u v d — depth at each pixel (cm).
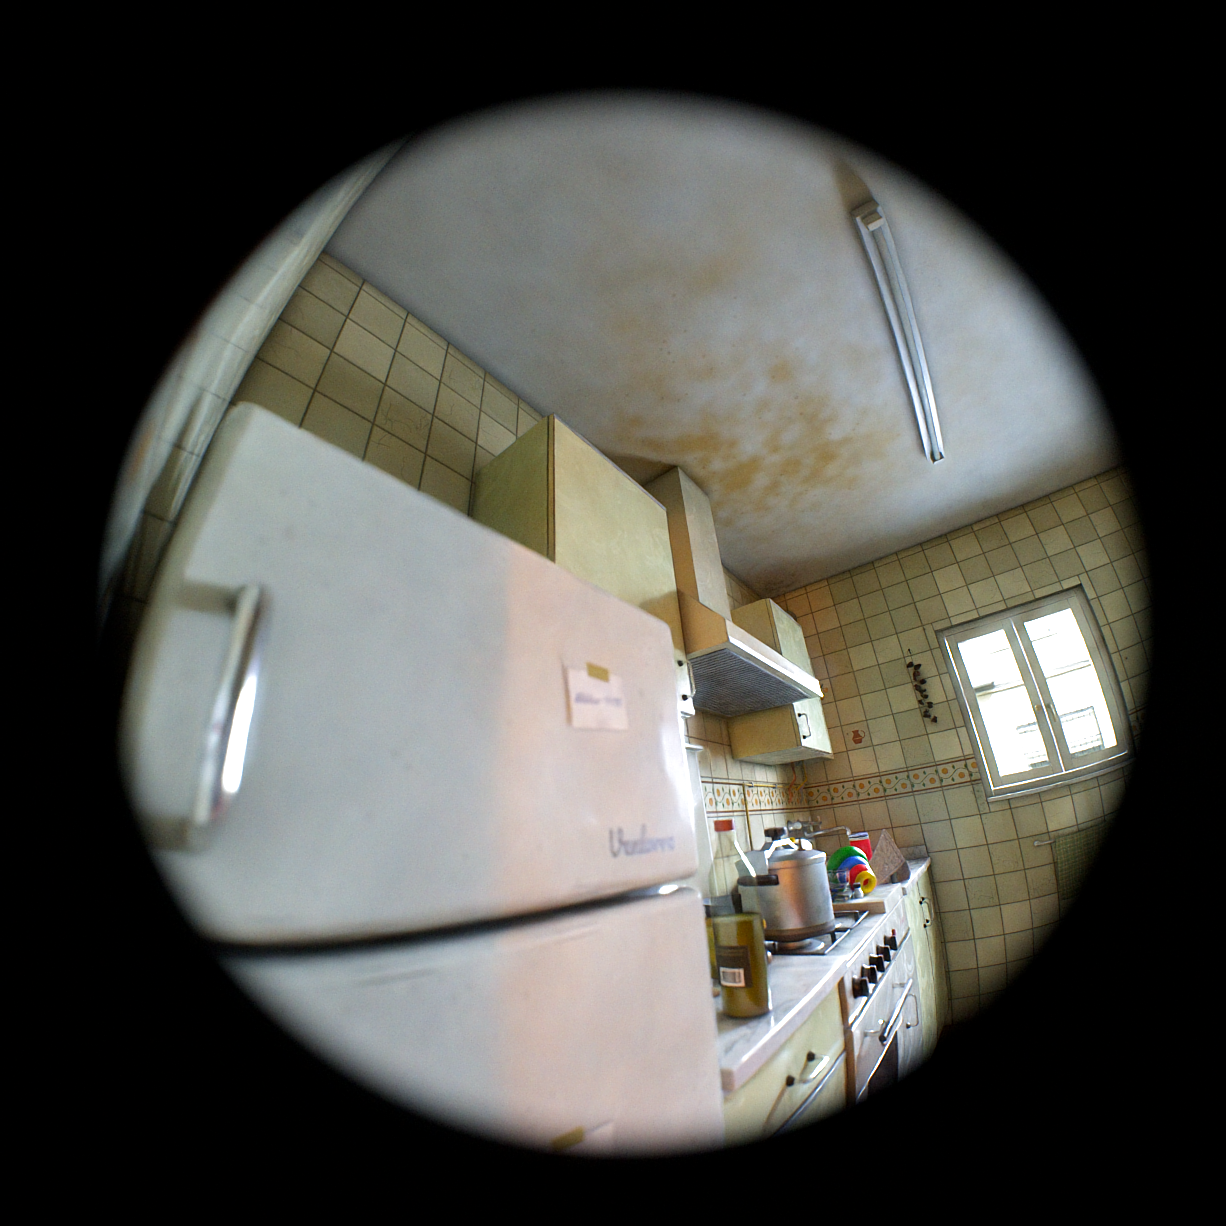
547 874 36.1
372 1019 22.6
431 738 32.2
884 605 273.3
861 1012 87.1
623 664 54.0
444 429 127.1
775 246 119.9
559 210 108.8
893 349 151.1
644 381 160.4
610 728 48.2
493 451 141.3
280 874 22.1
